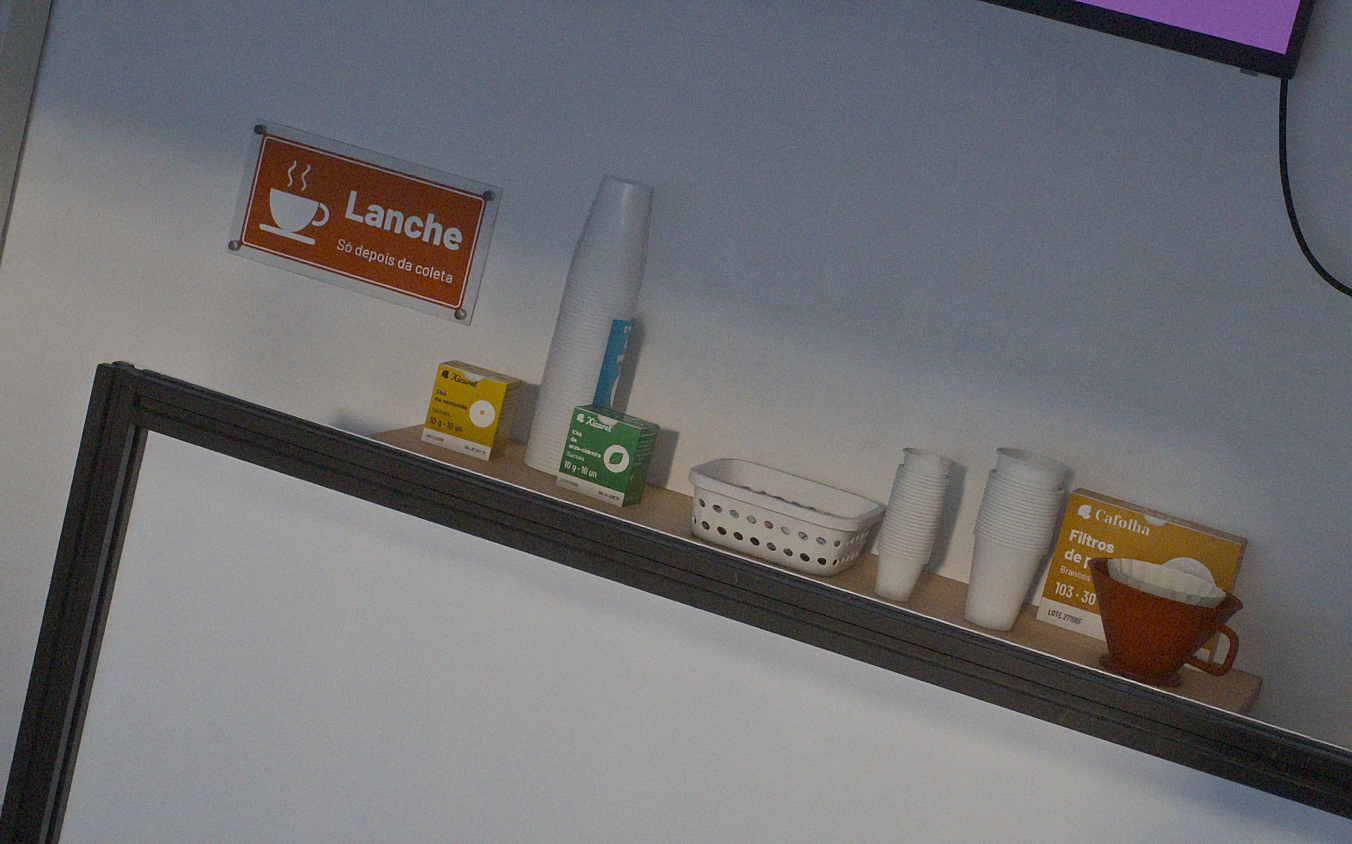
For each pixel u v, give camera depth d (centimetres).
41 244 311.2
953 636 217.6
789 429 285.5
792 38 282.0
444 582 234.2
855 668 224.2
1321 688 270.6
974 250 277.9
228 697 241.2
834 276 282.7
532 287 293.1
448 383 281.4
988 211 277.1
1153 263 272.4
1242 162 268.9
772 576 222.4
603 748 231.2
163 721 243.3
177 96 304.4
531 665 232.5
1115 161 272.8
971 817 222.3
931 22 277.4
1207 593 261.8
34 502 314.2
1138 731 213.7
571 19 289.3
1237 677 269.1
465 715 234.7
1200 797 216.7
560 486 277.7
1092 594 270.4
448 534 233.7
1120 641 257.4
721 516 268.4
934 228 279.0
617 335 280.3
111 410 238.7
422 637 235.3
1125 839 218.8
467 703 234.5
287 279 302.0
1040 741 220.1
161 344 307.5
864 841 225.2
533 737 233.0
